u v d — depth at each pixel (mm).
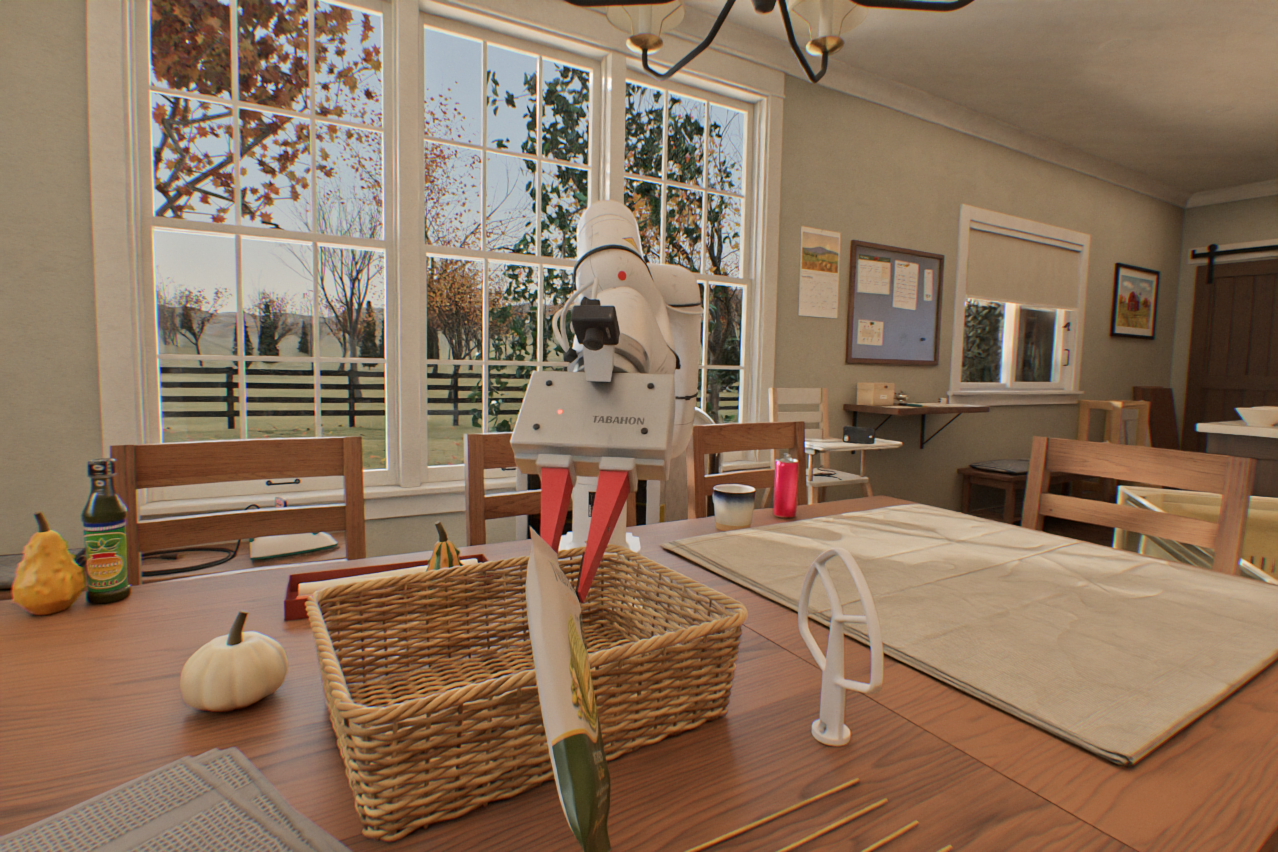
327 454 1225
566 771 335
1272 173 4846
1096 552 1148
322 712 603
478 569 721
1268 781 506
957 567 1059
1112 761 539
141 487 1073
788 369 3423
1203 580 995
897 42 3107
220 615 824
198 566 1917
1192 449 5560
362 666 654
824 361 3551
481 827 458
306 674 675
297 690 642
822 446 2743
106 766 512
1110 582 991
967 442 4277
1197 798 493
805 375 3488
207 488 2216
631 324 586
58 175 1907
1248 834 444
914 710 627
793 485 1421
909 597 915
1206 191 5410
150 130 2083
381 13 2396
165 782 481
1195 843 442
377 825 433
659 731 560
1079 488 4924
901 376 3884
